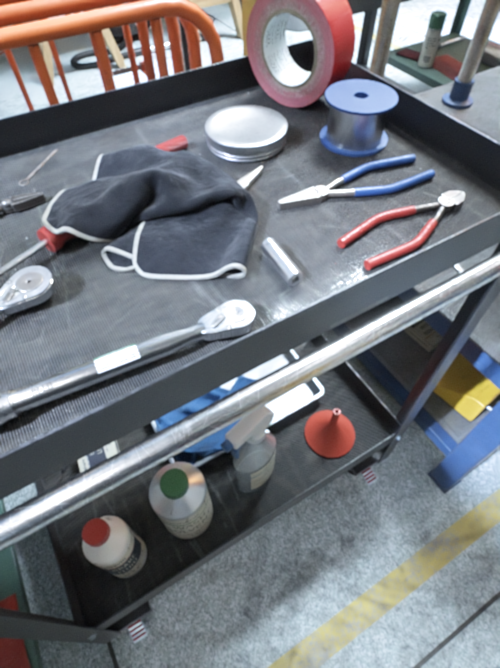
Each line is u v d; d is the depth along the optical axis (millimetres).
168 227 393
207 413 267
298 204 434
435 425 964
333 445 820
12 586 710
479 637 835
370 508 982
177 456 827
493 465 1039
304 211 433
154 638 840
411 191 451
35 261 393
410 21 2831
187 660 819
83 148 509
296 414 886
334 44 477
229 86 586
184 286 372
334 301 317
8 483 261
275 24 524
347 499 994
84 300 363
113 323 348
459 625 847
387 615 858
